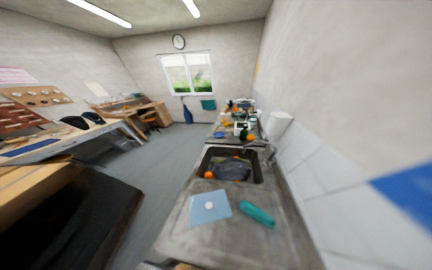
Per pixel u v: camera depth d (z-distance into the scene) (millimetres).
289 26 665
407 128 176
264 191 540
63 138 1227
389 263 180
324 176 318
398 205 175
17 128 1099
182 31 1701
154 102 2772
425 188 152
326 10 374
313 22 439
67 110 1540
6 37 1098
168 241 383
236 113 1618
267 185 563
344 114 279
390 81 200
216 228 414
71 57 1531
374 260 198
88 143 1796
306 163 399
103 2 1061
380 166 203
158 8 1185
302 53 497
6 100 1126
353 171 244
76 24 1427
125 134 2314
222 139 1004
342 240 254
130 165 1739
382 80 212
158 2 1095
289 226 407
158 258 815
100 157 1959
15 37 1141
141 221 1035
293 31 606
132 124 1989
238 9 1265
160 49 1935
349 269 235
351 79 270
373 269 198
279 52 797
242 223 425
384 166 198
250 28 1562
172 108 2972
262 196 518
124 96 2300
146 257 822
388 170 193
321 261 295
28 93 1222
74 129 1440
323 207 312
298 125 471
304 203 390
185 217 452
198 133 2669
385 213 189
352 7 284
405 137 177
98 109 1787
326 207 303
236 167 797
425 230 149
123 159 1882
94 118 1501
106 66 1942
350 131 261
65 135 1298
